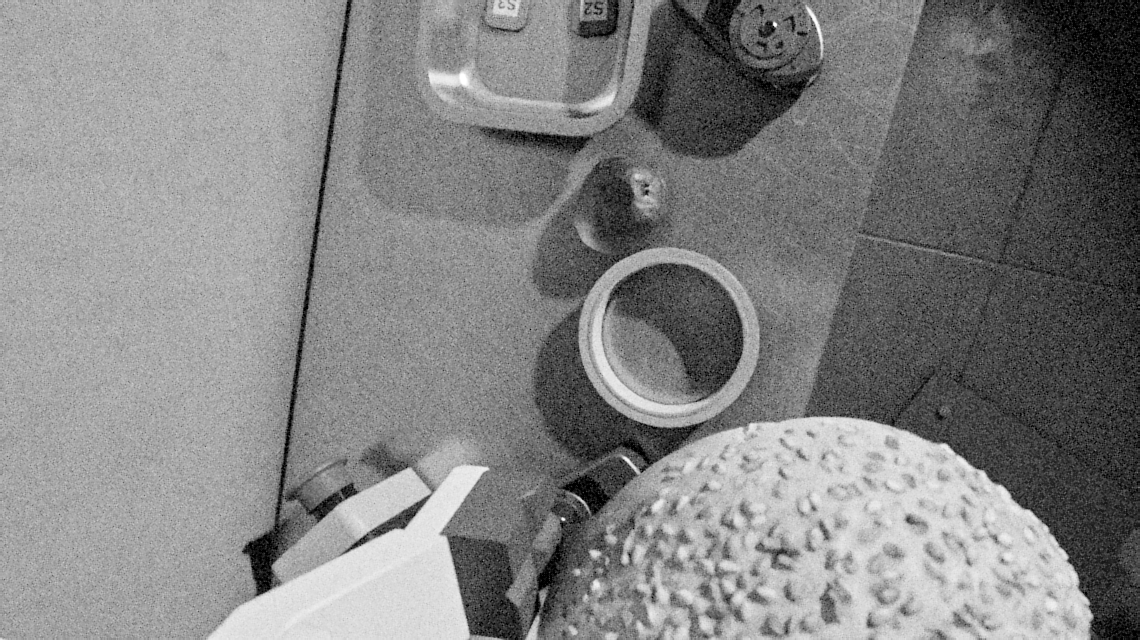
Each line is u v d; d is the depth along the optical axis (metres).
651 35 0.323
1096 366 1.008
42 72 0.234
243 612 0.070
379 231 0.378
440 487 0.091
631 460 0.332
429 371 0.381
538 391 0.364
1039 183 0.998
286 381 0.408
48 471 0.275
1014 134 0.999
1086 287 0.998
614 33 0.324
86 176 0.259
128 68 0.263
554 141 0.343
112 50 0.255
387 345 0.387
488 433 0.375
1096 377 1.010
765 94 0.312
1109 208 0.977
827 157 0.308
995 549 0.068
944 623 0.063
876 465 0.072
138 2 0.260
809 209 0.313
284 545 0.428
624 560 0.077
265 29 0.322
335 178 0.382
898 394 1.094
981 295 1.040
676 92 0.323
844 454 0.075
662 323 0.340
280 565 0.342
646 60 0.325
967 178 1.025
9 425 0.255
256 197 0.346
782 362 0.325
